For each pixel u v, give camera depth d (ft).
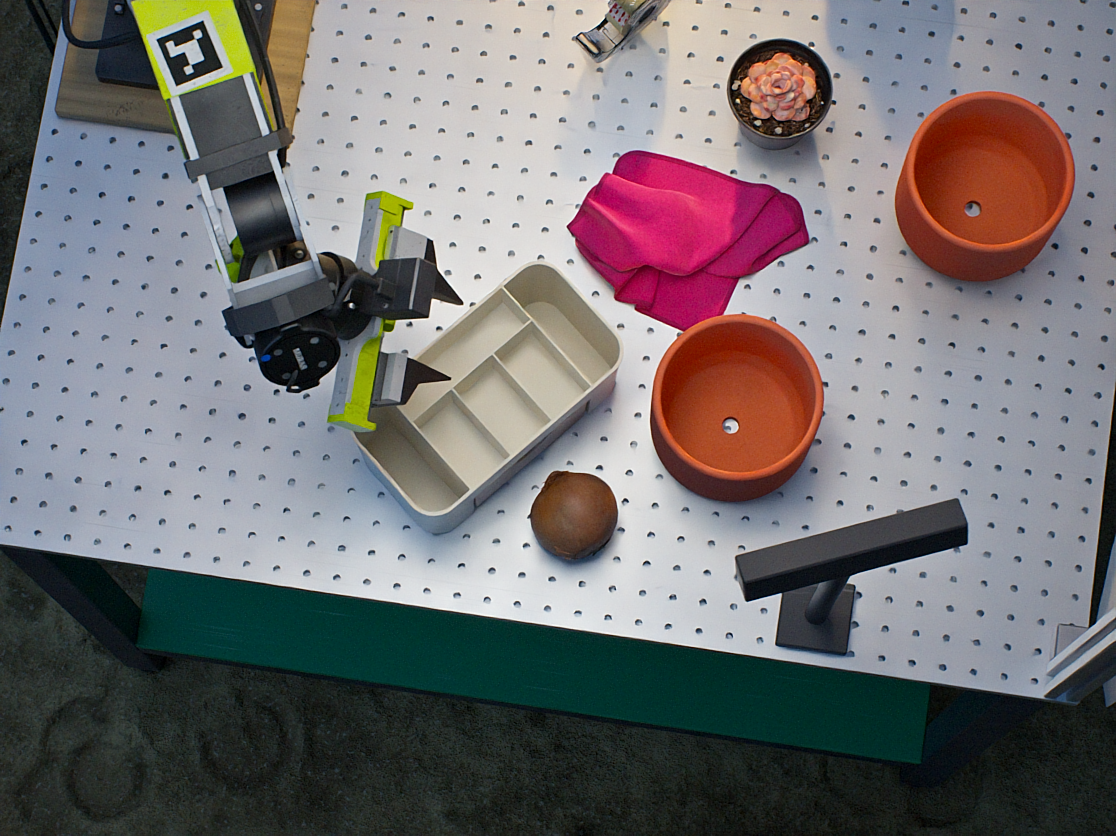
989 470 8.122
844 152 8.323
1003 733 9.058
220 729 10.957
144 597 10.293
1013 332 8.205
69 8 8.306
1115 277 8.236
